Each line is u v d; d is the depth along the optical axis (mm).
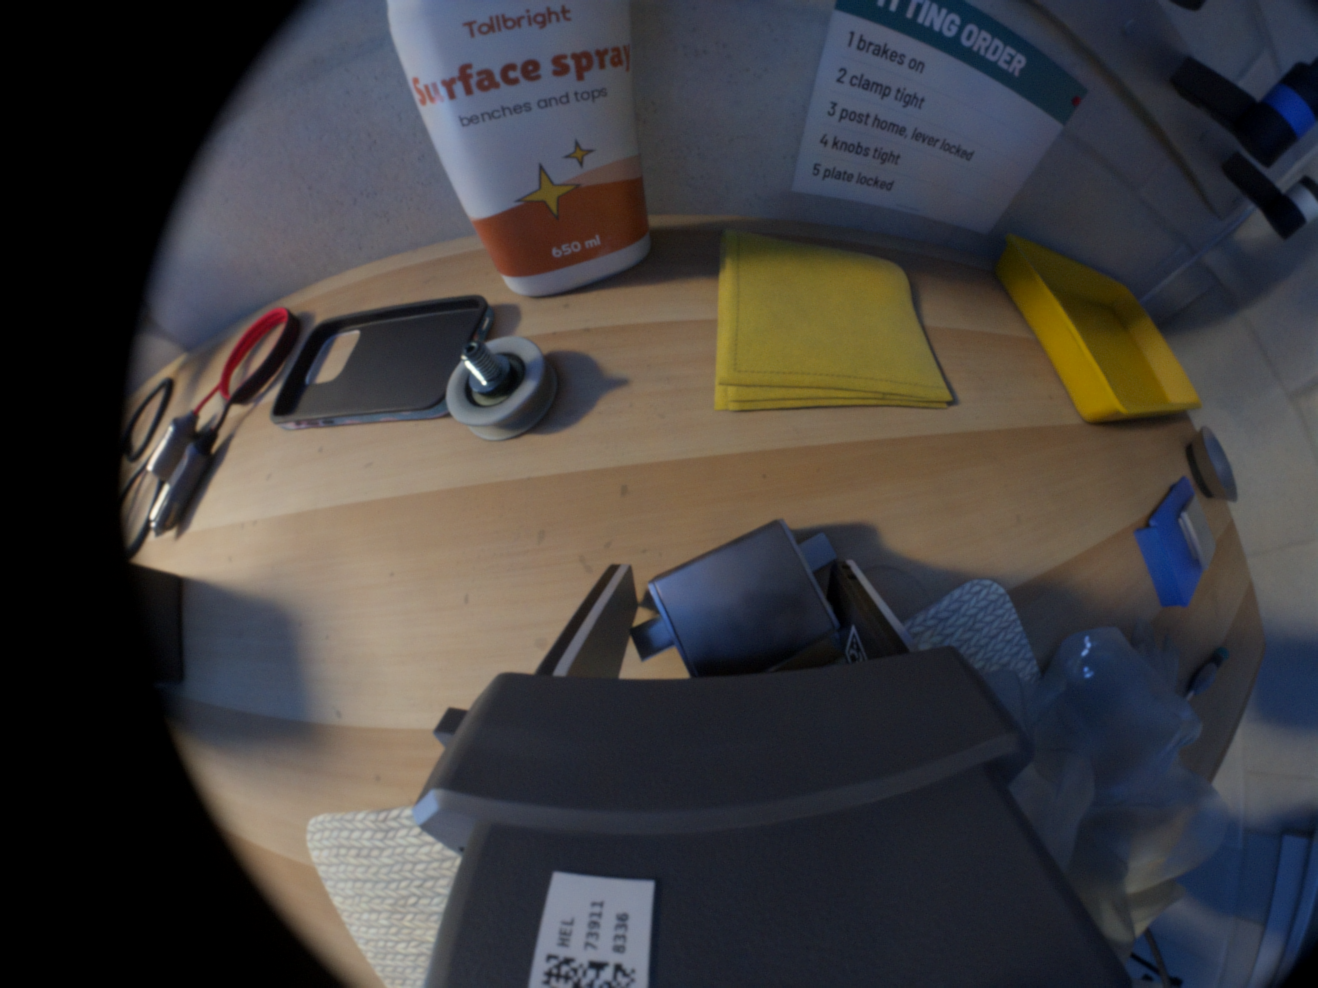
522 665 93
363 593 77
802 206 221
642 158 157
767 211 218
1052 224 263
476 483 109
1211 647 196
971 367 215
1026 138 177
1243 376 286
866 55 124
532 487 116
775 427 156
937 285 245
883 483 161
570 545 113
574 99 78
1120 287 339
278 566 59
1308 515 215
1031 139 177
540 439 124
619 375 145
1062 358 237
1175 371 311
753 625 96
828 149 179
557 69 65
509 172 86
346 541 79
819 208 225
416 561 90
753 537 106
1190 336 348
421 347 116
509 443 119
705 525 131
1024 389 225
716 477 140
